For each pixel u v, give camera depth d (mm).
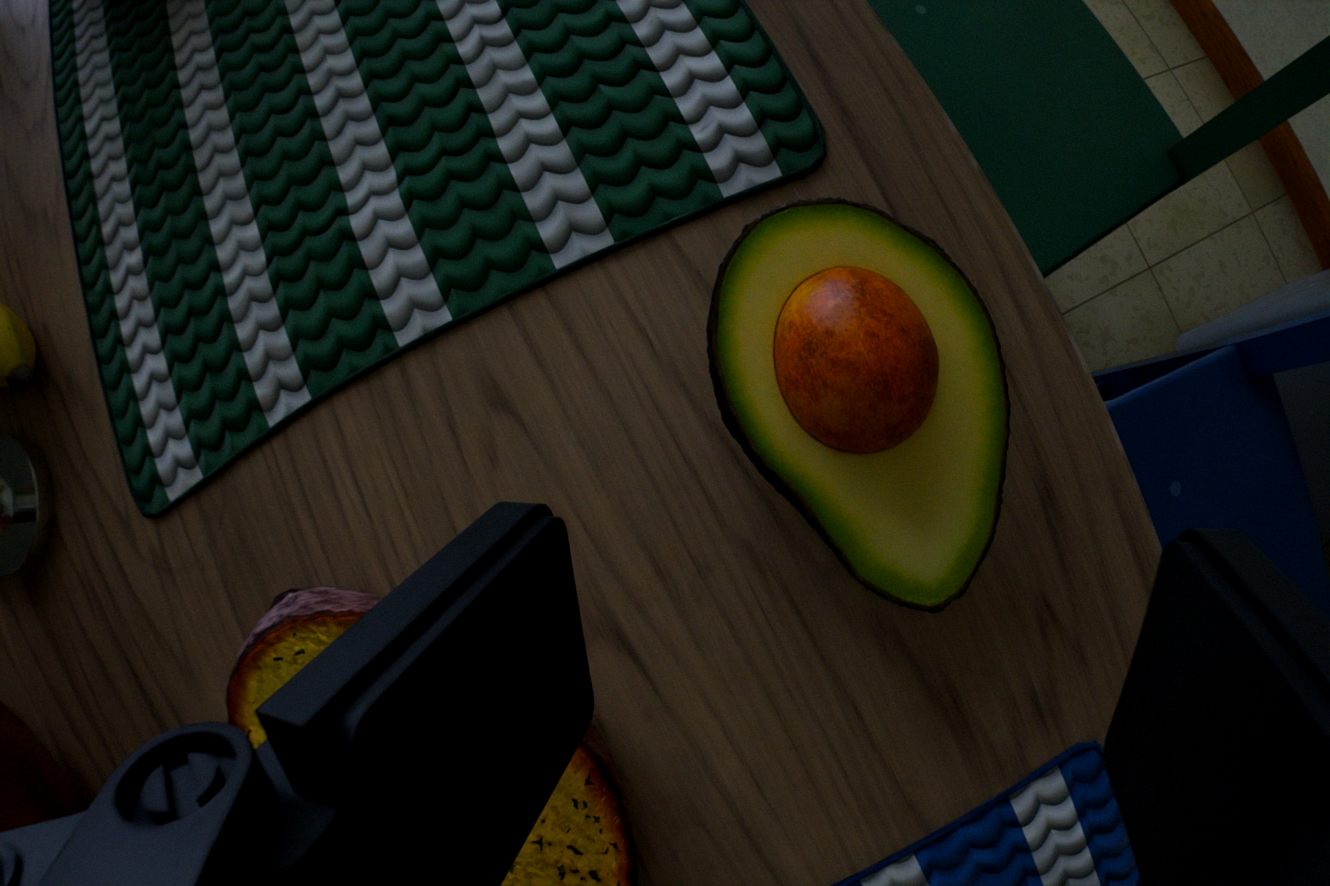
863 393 129
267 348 188
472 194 184
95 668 195
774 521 180
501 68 184
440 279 184
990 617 176
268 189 188
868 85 179
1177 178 451
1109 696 173
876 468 147
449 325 184
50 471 197
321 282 187
